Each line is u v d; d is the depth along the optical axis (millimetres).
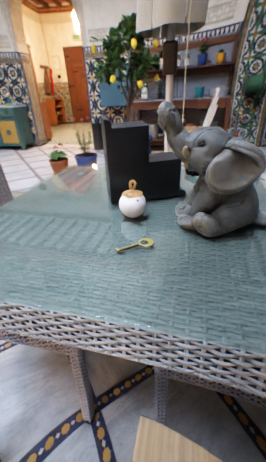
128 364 1077
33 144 5562
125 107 4718
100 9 4154
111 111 4821
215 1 3778
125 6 4050
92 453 852
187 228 568
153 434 384
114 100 4489
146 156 678
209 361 370
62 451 864
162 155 740
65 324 407
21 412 958
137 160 679
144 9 1147
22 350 1165
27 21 7615
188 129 2856
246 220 530
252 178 475
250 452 857
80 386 811
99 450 855
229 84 4099
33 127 5423
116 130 632
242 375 348
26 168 4006
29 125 5387
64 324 407
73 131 7458
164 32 1357
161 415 761
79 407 949
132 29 2457
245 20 3777
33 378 1051
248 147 452
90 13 4213
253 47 3863
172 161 699
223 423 898
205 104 3933
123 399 961
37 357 1130
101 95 4510
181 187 771
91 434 885
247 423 903
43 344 747
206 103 3923
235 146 464
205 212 540
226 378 361
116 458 839
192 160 505
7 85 5146
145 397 963
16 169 3981
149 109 4620
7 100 5296
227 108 3877
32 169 3938
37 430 911
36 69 8009
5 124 5103
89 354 1127
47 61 8530
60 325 410
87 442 871
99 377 1036
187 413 917
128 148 659
